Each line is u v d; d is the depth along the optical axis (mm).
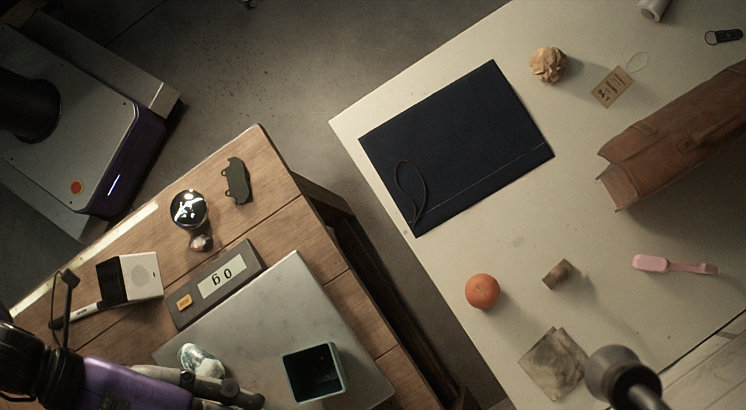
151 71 2329
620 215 1304
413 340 1986
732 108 1026
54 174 2045
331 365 1222
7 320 947
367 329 1275
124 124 2023
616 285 1295
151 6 2351
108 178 2048
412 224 1357
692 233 1282
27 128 1973
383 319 1277
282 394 1234
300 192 1312
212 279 1292
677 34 1314
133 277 1291
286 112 2247
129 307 1343
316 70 2245
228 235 1325
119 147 2024
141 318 1337
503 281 1326
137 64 2339
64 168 2042
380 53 2220
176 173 2285
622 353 621
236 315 1257
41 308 1372
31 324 1373
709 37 1304
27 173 2061
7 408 1128
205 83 2296
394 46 2215
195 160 2279
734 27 1298
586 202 1316
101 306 1339
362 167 1381
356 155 1385
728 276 1264
